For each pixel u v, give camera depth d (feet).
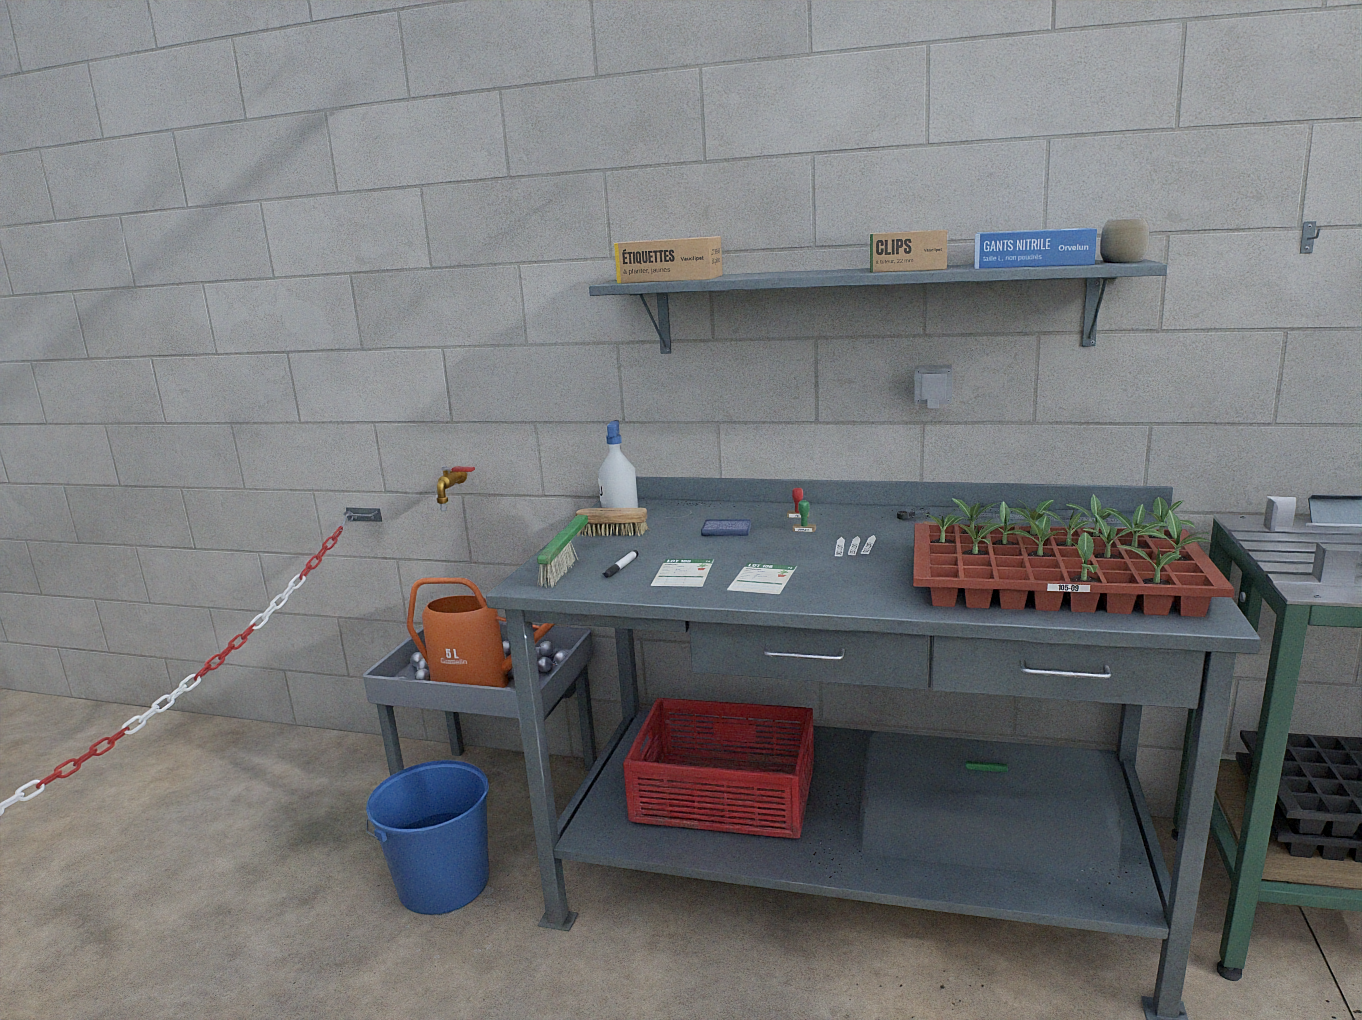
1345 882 5.679
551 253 7.526
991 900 5.873
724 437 7.624
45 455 9.780
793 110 6.684
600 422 7.883
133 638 10.285
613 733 8.875
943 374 6.810
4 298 9.257
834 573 5.996
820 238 6.919
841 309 7.042
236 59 7.734
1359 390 6.250
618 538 6.927
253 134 7.913
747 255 7.106
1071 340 6.665
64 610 10.462
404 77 7.390
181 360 8.882
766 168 6.864
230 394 8.848
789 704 8.251
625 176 7.166
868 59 6.443
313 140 7.779
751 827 6.627
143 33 7.893
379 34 7.332
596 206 7.303
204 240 8.384
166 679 10.346
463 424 8.251
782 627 5.596
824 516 7.145
